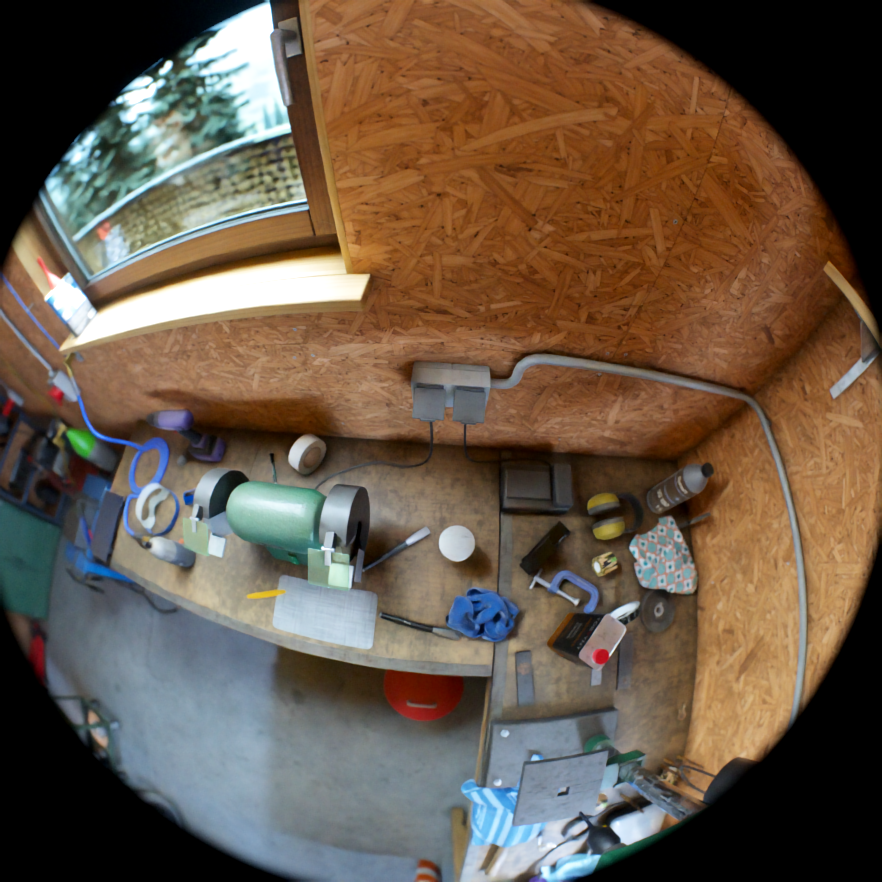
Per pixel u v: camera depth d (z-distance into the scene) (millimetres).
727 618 481
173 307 430
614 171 238
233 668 1204
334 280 417
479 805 396
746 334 376
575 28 92
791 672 205
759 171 137
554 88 168
